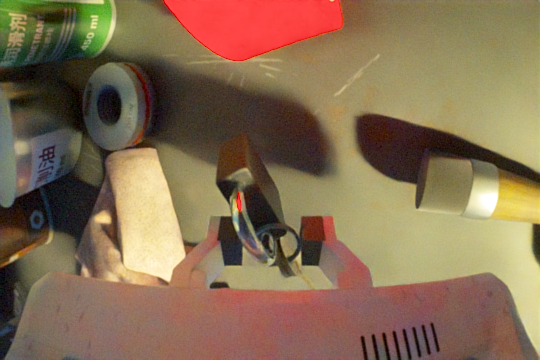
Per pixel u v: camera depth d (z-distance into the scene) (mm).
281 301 113
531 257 177
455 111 180
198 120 247
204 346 99
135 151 262
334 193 224
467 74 171
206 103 241
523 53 149
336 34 195
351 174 216
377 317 106
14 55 177
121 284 117
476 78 169
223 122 240
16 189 233
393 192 209
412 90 188
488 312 100
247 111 231
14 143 215
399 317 106
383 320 105
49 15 185
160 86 252
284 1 118
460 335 96
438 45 173
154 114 257
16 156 220
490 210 157
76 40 225
